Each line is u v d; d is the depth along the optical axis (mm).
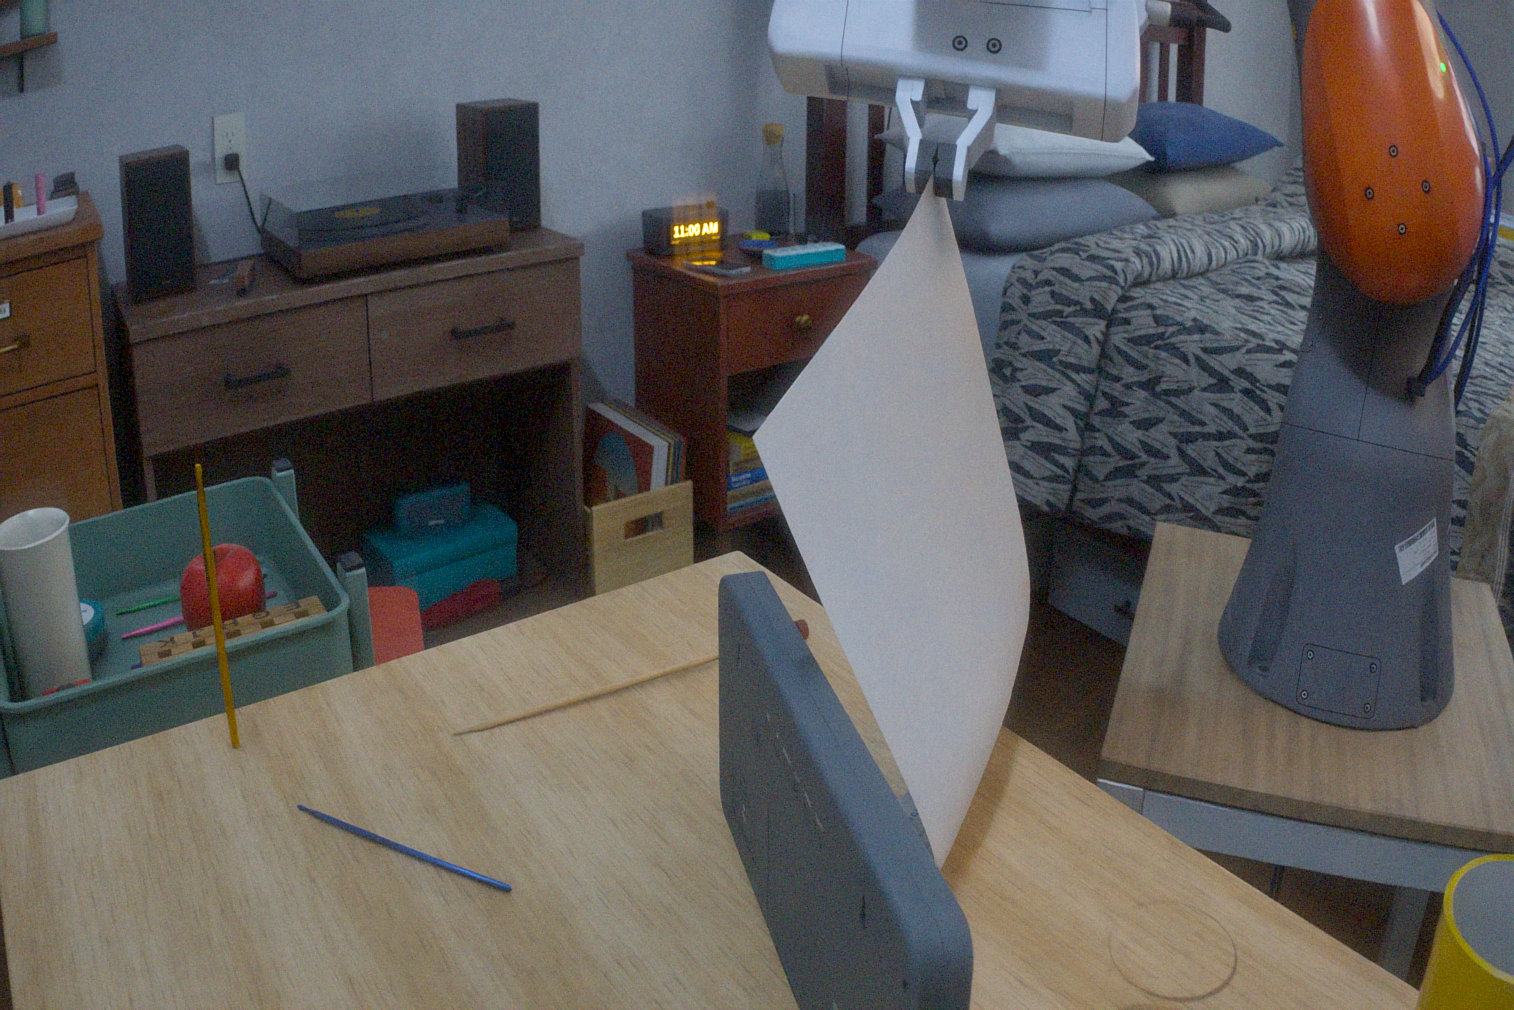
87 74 1968
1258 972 540
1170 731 918
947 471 596
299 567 946
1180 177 3241
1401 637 897
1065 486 2347
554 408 2475
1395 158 783
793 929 530
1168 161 3108
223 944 540
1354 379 916
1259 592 980
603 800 672
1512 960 422
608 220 2786
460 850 625
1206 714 938
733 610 602
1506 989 357
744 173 2992
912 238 566
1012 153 2686
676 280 2641
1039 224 2771
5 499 1654
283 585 1005
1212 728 920
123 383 2081
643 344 2804
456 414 2634
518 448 2666
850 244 3038
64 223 1658
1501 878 421
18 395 1639
